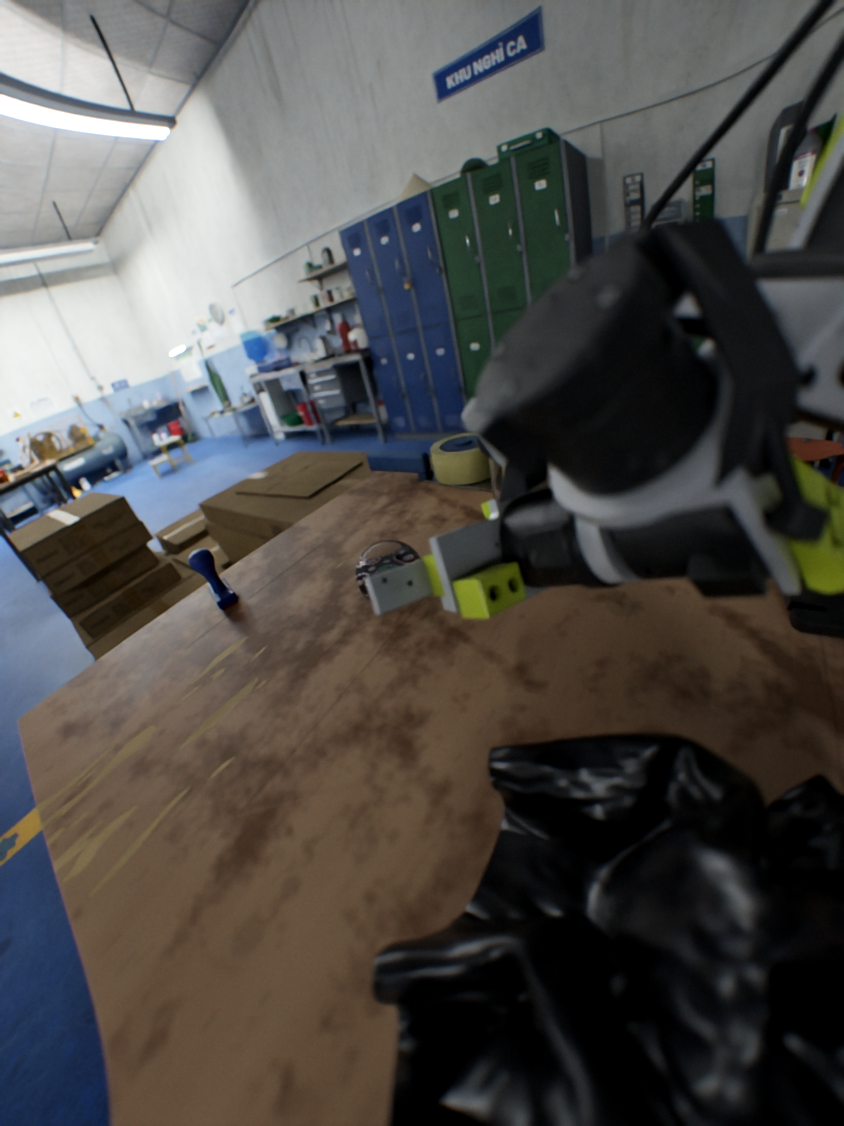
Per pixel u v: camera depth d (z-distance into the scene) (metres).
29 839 0.935
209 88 2.832
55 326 5.110
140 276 5.225
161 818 0.231
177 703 0.321
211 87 2.817
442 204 2.196
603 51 1.570
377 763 0.242
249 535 1.279
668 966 0.091
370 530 0.522
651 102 1.596
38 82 2.411
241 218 3.598
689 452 0.102
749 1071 0.065
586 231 2.100
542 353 0.098
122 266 5.352
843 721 0.187
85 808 0.243
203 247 4.145
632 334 0.080
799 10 1.242
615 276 0.085
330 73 2.309
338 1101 0.113
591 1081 0.074
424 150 2.381
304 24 2.168
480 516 0.490
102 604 1.428
